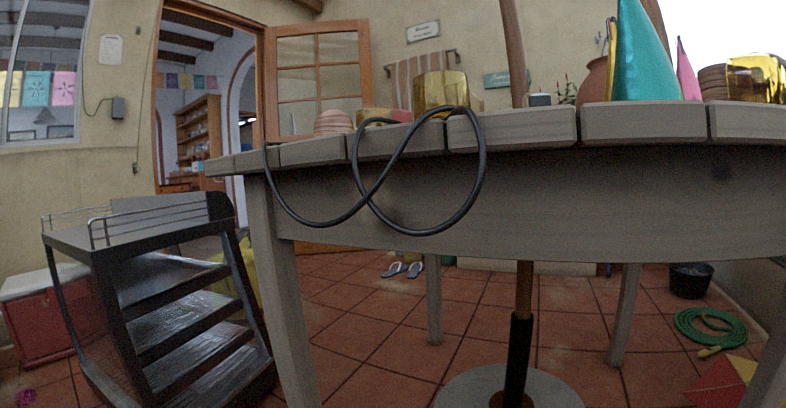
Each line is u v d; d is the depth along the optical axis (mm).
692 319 756
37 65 751
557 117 155
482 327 1100
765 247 113
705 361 533
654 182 168
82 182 1069
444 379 817
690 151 150
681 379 522
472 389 667
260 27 2134
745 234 126
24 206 760
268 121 2220
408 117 625
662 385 539
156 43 1389
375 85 2461
